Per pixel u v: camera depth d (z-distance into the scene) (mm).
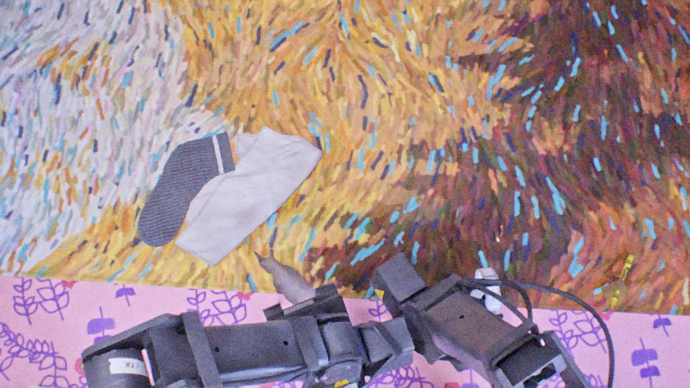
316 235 1530
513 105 1624
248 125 1600
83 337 1460
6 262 1502
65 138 1585
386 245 1526
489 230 1539
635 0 1712
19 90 1618
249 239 1525
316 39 1665
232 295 1491
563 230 1541
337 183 1564
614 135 1607
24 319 1468
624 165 1587
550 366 1019
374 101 1622
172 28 1669
